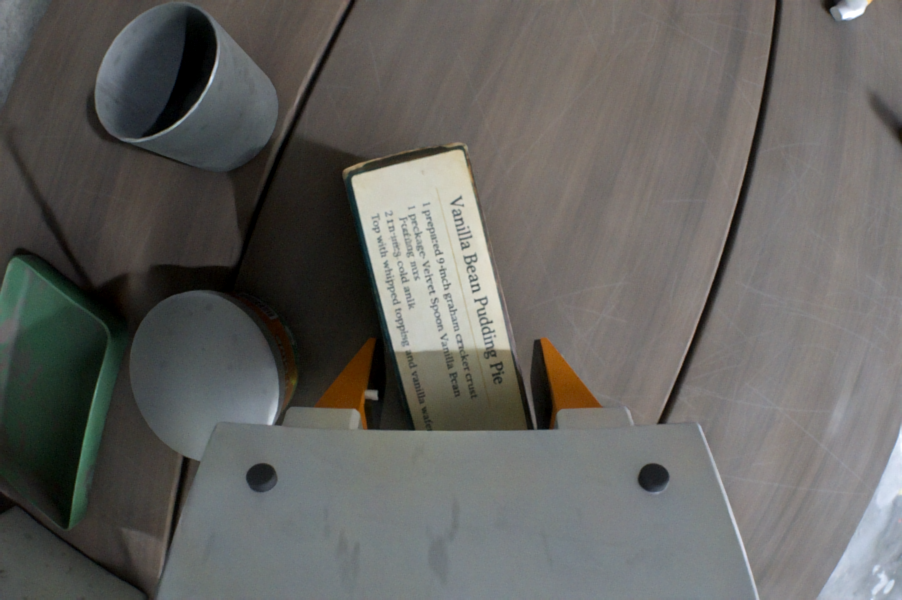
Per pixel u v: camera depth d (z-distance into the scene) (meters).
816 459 0.242
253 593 0.072
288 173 0.220
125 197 0.218
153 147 0.155
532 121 0.221
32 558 0.198
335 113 0.218
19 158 0.212
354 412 0.124
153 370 0.182
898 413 0.243
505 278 0.227
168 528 0.235
